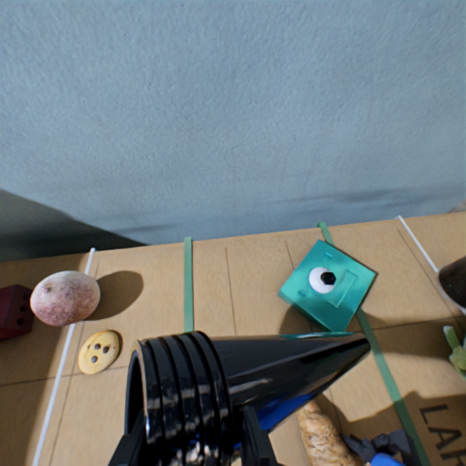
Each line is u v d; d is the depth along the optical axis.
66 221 0.483
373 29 0.273
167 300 0.414
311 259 0.434
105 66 0.265
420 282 0.437
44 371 0.350
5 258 0.566
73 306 0.334
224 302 0.413
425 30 0.282
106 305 0.408
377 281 0.438
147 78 0.282
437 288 0.430
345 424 0.317
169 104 0.312
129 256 0.465
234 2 0.235
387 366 0.355
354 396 0.335
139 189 0.437
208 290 0.425
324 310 0.379
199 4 0.233
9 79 0.262
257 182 0.468
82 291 0.346
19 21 0.224
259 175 0.452
